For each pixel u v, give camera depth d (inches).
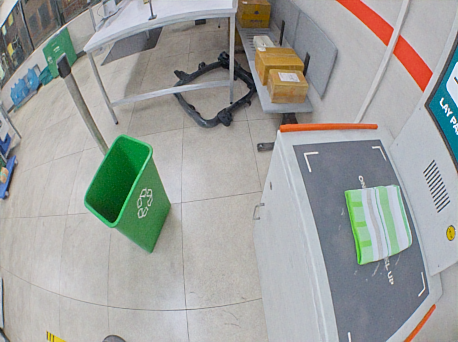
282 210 22.06
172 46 92.33
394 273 13.67
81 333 30.09
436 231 12.55
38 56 74.39
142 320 35.96
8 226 35.70
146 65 83.42
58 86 83.68
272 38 63.11
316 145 20.43
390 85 21.68
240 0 61.33
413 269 13.56
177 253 44.61
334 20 32.13
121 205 40.53
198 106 68.52
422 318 10.70
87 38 92.73
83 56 100.25
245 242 46.95
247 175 55.84
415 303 11.72
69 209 46.36
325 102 42.78
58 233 41.85
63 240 41.23
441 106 10.68
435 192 12.97
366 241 14.57
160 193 42.18
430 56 12.32
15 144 59.43
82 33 87.67
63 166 53.93
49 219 43.27
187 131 62.66
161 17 41.08
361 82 28.75
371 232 15.03
